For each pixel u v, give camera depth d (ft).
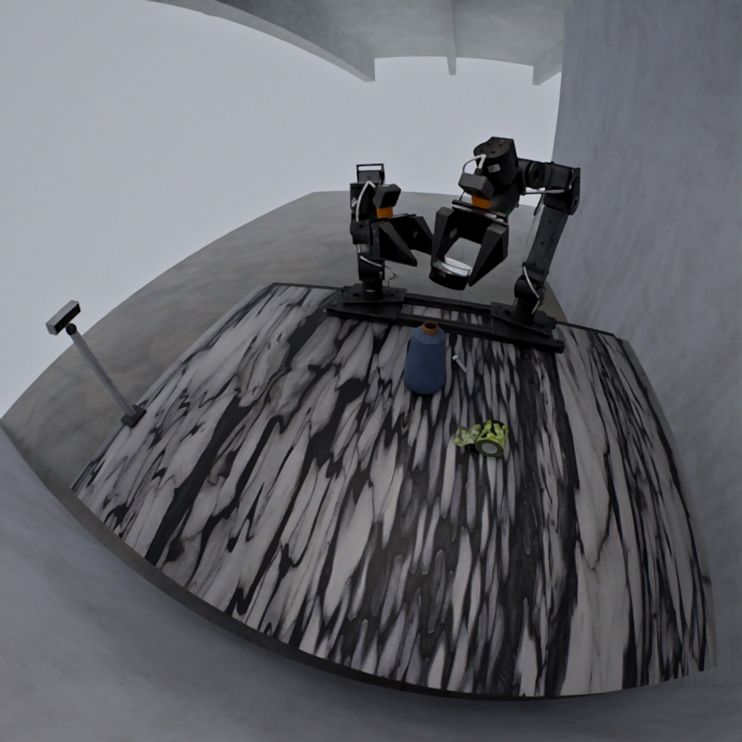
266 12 8.344
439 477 1.684
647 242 3.612
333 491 1.640
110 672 0.597
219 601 1.136
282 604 1.160
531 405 2.054
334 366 2.441
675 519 1.217
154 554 1.271
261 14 8.164
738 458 1.616
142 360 6.517
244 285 9.253
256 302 3.328
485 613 1.093
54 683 0.294
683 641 0.659
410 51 21.510
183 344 6.924
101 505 1.443
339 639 1.042
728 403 1.903
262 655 2.146
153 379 5.957
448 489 1.622
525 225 14.677
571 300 7.049
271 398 2.194
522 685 0.791
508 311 2.718
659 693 1.039
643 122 2.945
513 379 2.264
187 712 0.641
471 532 1.420
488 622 1.058
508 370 2.343
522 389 2.178
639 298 3.958
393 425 1.984
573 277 6.950
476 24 13.202
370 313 2.807
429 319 2.765
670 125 2.296
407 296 3.079
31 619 0.499
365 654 0.988
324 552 1.374
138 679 0.687
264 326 2.932
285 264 10.364
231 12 6.960
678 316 2.930
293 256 10.945
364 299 2.942
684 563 0.992
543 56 16.710
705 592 0.801
